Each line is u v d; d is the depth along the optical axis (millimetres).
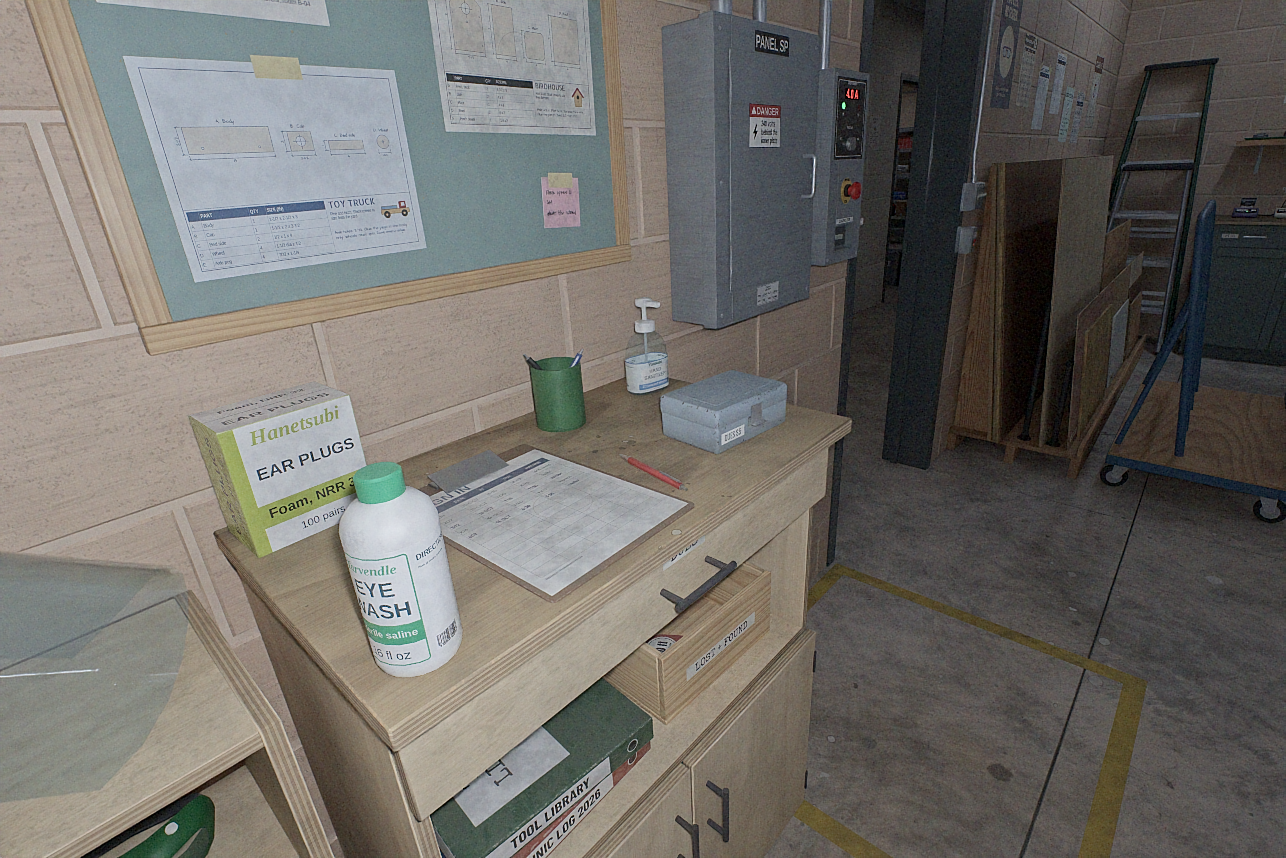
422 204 834
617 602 671
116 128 590
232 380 723
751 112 1138
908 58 5595
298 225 727
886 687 1708
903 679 1731
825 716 1630
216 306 685
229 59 643
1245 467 2367
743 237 1206
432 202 844
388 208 800
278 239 714
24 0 529
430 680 497
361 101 747
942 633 1890
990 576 2133
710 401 872
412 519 460
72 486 635
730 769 990
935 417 2816
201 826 686
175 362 678
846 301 1873
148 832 736
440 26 796
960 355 2918
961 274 2662
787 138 1243
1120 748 1486
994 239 2618
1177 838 1280
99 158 581
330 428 707
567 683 639
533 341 1039
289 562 667
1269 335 3909
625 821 820
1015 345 2887
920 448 2873
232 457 636
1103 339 3080
